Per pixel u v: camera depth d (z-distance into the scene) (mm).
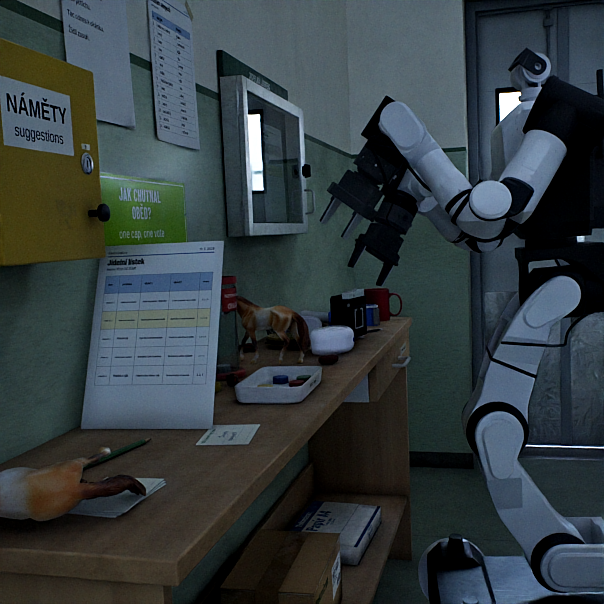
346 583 1848
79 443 1059
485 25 3476
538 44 3429
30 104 870
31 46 1064
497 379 1745
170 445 1029
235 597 1508
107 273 1207
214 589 1637
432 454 3387
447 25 3180
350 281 3273
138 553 680
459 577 1911
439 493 3059
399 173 1789
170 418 1117
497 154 1735
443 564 1980
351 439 2459
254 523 1972
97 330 1181
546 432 3604
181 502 806
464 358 3311
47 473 737
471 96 3473
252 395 1255
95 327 1183
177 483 869
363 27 3266
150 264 1197
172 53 1518
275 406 1234
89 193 992
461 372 3322
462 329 3300
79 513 783
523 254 1713
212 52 1737
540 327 1691
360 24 3268
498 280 3584
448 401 3350
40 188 887
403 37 3229
